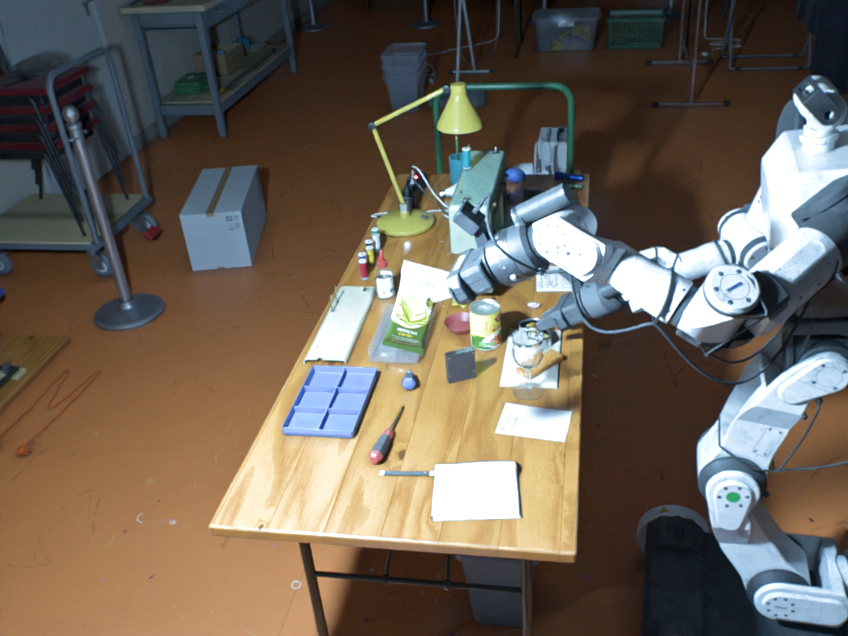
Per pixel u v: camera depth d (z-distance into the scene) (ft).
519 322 6.961
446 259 8.224
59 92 13.057
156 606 7.985
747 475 5.903
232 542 8.630
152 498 9.270
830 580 6.371
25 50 15.363
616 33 24.856
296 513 5.363
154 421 10.466
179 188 17.103
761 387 5.635
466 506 5.297
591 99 20.370
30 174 15.597
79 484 9.546
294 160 18.069
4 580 8.385
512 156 17.453
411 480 5.558
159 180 17.560
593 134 18.272
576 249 4.088
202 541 8.668
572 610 7.643
